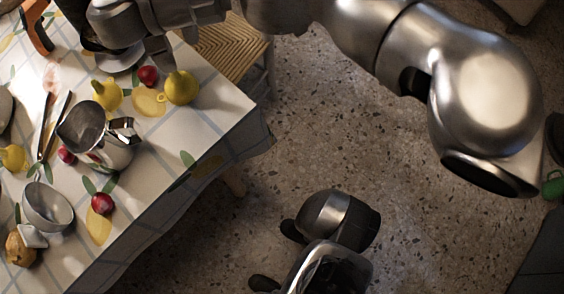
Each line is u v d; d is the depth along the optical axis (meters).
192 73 0.576
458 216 1.196
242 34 0.967
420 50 0.169
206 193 1.273
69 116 0.445
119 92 0.555
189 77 0.540
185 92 0.536
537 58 1.437
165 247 1.209
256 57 0.945
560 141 1.199
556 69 1.413
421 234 1.184
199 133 0.539
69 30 0.635
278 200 1.255
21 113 0.573
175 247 1.209
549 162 1.238
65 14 0.521
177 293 1.150
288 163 1.299
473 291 1.087
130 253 0.568
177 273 1.176
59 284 0.461
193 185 0.587
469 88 0.145
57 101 0.575
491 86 0.140
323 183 1.269
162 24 0.252
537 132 0.132
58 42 0.626
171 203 0.560
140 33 0.263
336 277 0.395
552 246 0.916
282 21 0.251
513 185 0.141
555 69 1.413
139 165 0.526
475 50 0.148
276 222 1.229
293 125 1.348
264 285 1.122
